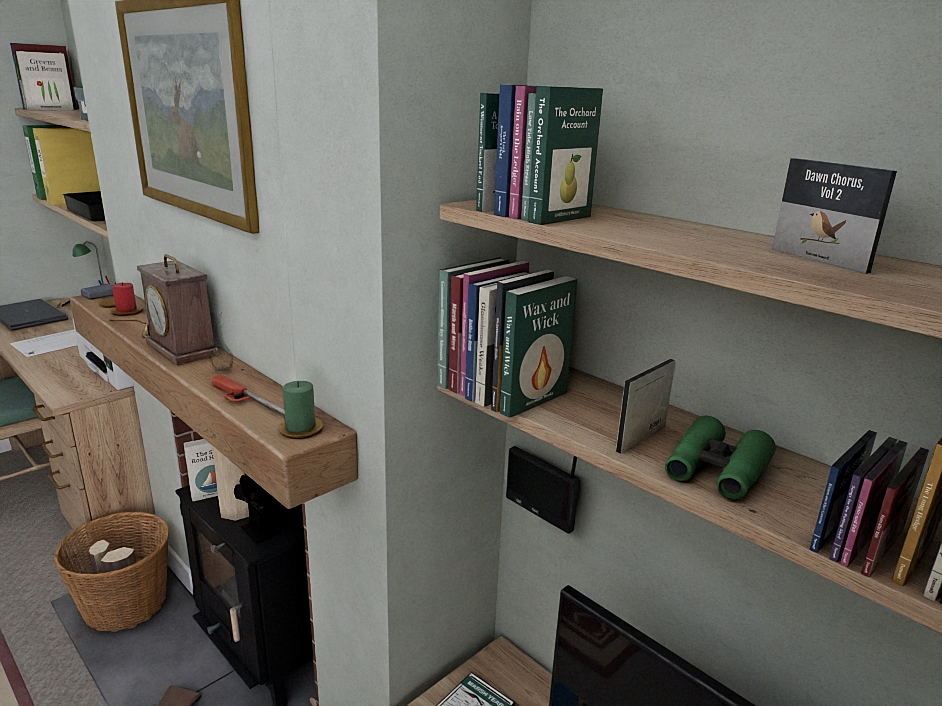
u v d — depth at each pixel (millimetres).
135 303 2023
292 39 1229
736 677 1310
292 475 1311
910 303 733
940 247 905
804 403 1086
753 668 1277
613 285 1294
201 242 1729
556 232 1044
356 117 1151
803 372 1075
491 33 1225
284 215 1401
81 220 2727
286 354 1543
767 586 1214
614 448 1104
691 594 1339
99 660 2224
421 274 1275
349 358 1354
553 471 1460
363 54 1098
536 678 1668
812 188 895
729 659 1311
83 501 2478
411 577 1519
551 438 1159
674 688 1123
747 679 1292
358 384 1353
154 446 2453
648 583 1411
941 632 783
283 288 1479
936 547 891
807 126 985
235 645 2087
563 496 1454
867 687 1126
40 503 3043
